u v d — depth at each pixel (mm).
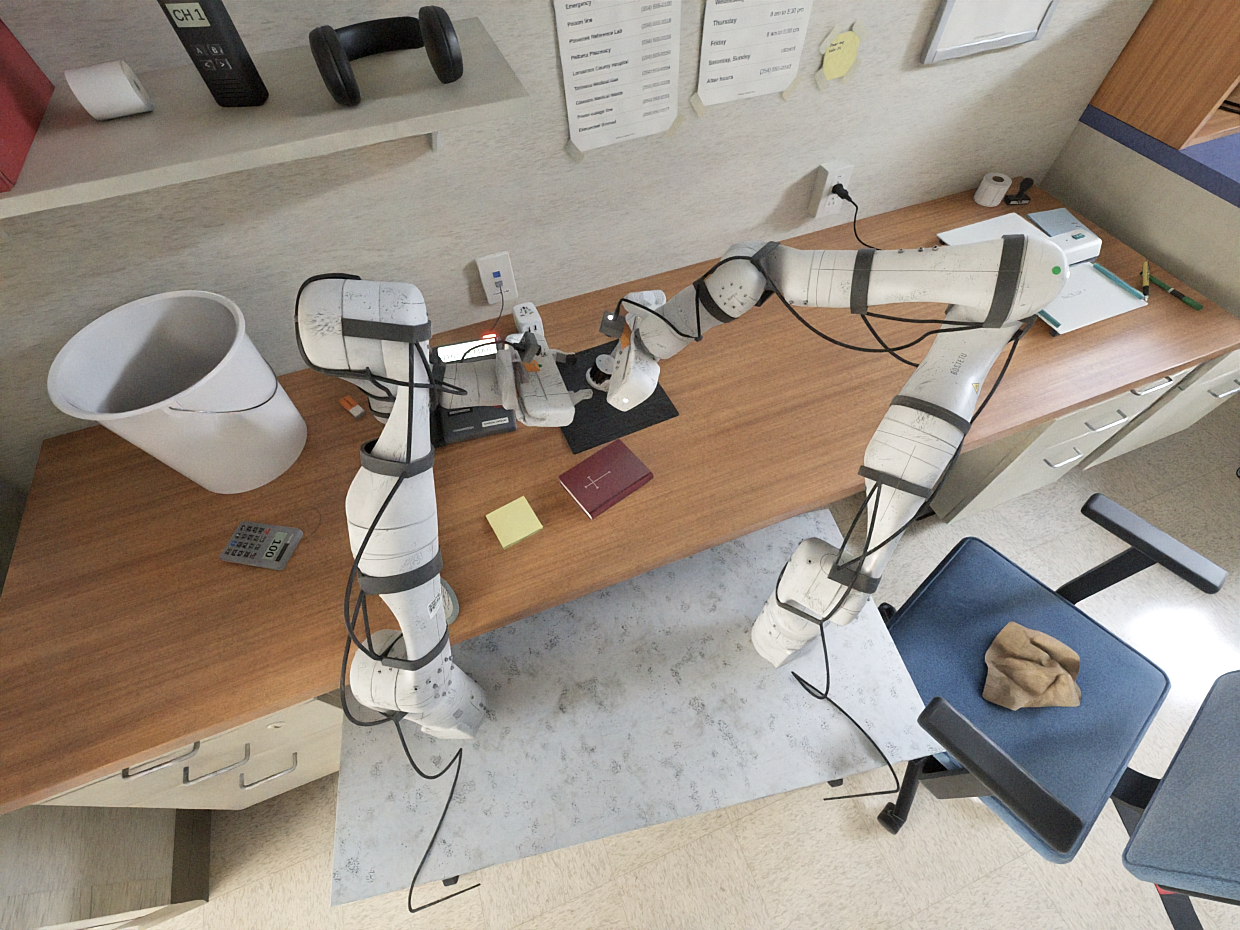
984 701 1018
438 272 1103
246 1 706
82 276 881
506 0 802
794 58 1022
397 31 718
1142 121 1306
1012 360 1126
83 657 832
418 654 619
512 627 992
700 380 1116
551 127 964
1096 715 1004
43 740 768
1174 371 1132
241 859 1295
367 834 822
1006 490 1554
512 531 925
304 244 967
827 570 690
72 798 866
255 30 730
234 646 836
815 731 885
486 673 948
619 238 1197
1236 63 1133
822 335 688
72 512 977
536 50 865
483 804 840
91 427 1086
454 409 1044
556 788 849
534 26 839
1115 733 987
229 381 836
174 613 867
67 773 745
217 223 892
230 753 962
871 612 991
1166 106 1257
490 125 926
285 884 1267
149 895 1127
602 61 909
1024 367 1115
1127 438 1597
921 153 1321
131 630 854
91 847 1045
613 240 1195
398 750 884
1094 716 1003
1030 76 1259
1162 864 752
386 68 708
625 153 1051
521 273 1176
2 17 643
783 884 1245
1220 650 1506
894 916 1209
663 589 1025
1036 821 747
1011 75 1237
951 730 811
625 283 1294
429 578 601
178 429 819
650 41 911
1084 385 1084
